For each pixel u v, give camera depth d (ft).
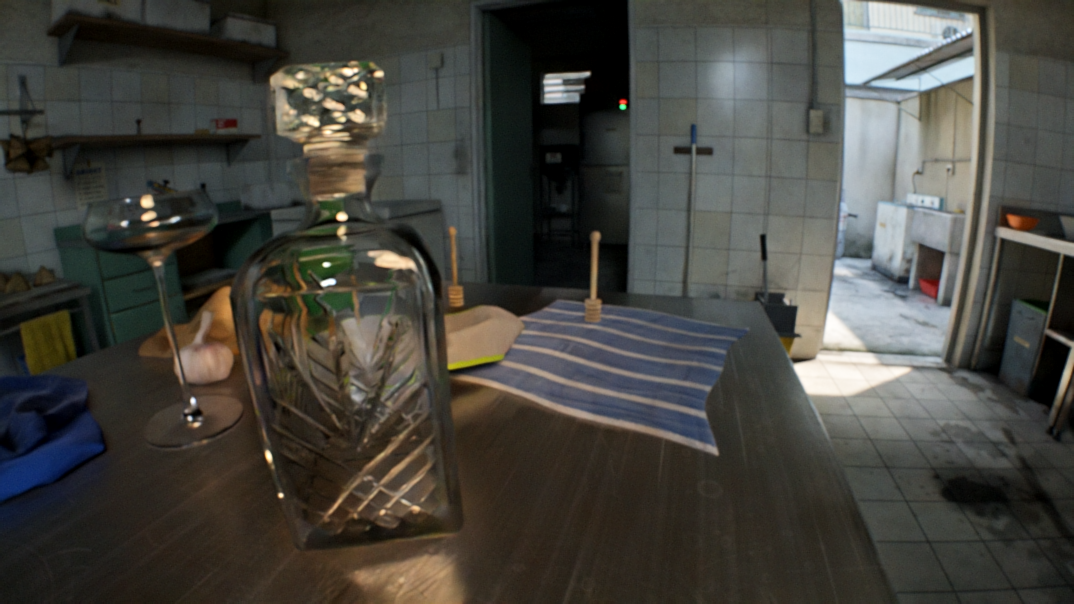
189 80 7.949
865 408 5.805
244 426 1.038
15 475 0.625
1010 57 5.214
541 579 0.638
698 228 7.813
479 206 9.117
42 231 5.461
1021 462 3.929
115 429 0.944
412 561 0.668
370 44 8.881
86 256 5.316
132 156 7.001
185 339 1.427
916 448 4.682
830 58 6.382
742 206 7.480
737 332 1.674
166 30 6.397
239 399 1.175
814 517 0.713
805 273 7.380
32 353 4.174
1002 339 6.308
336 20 8.991
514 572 0.653
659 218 7.988
